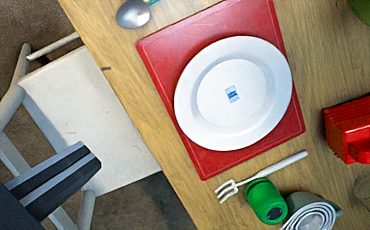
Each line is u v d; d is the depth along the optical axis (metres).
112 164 0.953
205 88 0.568
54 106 0.846
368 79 0.651
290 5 0.553
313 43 0.592
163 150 0.614
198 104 0.578
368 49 0.623
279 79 0.581
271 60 0.562
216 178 0.668
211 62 0.541
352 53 0.618
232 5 0.525
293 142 0.674
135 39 0.519
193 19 0.520
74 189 0.153
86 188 0.967
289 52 0.588
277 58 0.562
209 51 0.530
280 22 0.561
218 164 0.647
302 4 0.557
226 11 0.527
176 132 0.604
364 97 0.651
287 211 0.640
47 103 0.839
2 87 1.241
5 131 1.312
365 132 0.590
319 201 0.665
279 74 0.577
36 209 0.129
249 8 0.533
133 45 0.522
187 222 1.721
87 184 0.962
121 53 0.523
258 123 0.611
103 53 0.517
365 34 0.608
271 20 0.550
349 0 0.566
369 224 0.838
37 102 0.833
